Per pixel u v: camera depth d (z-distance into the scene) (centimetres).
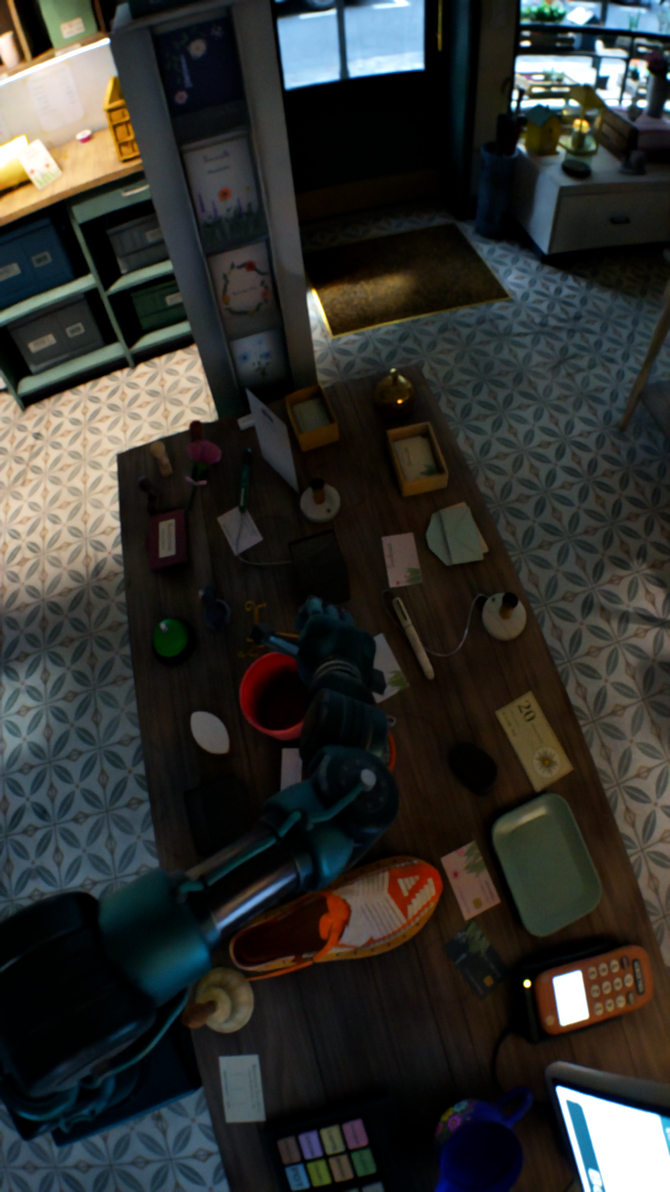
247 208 92.0
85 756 178.6
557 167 239.3
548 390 231.3
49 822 169.5
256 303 108.8
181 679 88.4
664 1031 60.4
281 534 98.4
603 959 62.8
